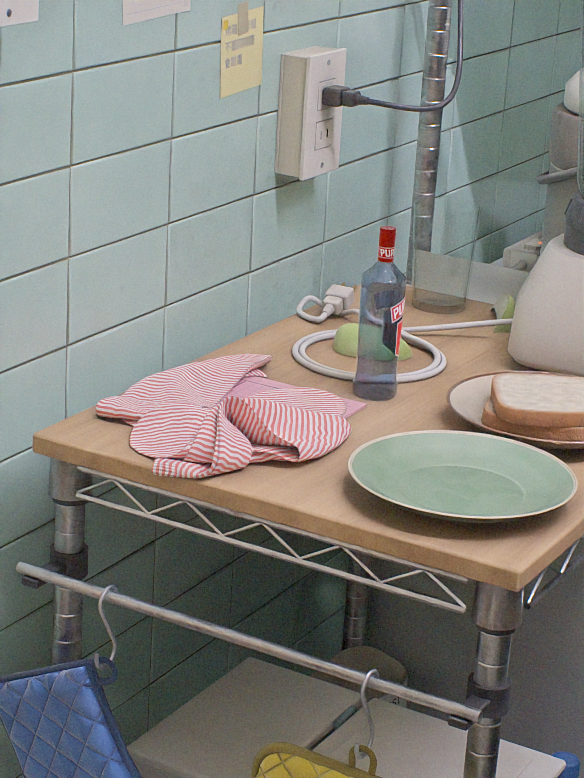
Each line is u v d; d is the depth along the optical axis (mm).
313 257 1985
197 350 1814
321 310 1913
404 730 1702
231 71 1755
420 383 1714
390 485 1454
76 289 1611
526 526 1415
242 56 1767
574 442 1530
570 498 1416
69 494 1545
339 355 1777
